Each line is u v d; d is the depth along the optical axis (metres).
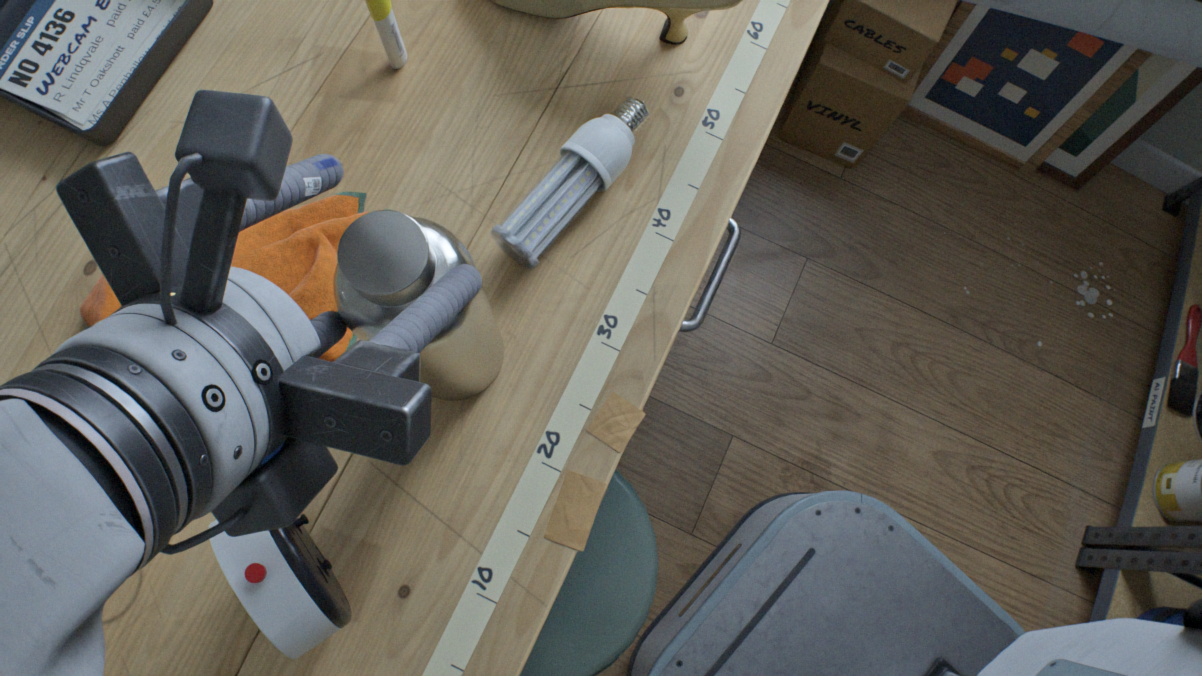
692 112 0.593
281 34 0.587
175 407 0.192
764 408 1.300
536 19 0.606
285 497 0.239
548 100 0.588
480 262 0.549
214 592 0.479
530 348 0.536
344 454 0.508
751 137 0.591
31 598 0.140
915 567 0.992
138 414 0.182
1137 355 1.375
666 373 1.304
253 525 0.241
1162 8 0.104
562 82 0.592
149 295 0.219
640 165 0.578
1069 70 1.230
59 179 0.544
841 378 1.323
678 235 0.565
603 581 0.784
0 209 0.535
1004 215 1.429
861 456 1.290
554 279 0.550
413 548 0.496
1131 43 0.111
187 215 0.240
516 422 0.522
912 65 1.139
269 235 0.532
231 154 0.189
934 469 1.292
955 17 1.241
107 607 0.471
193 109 0.192
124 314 0.207
